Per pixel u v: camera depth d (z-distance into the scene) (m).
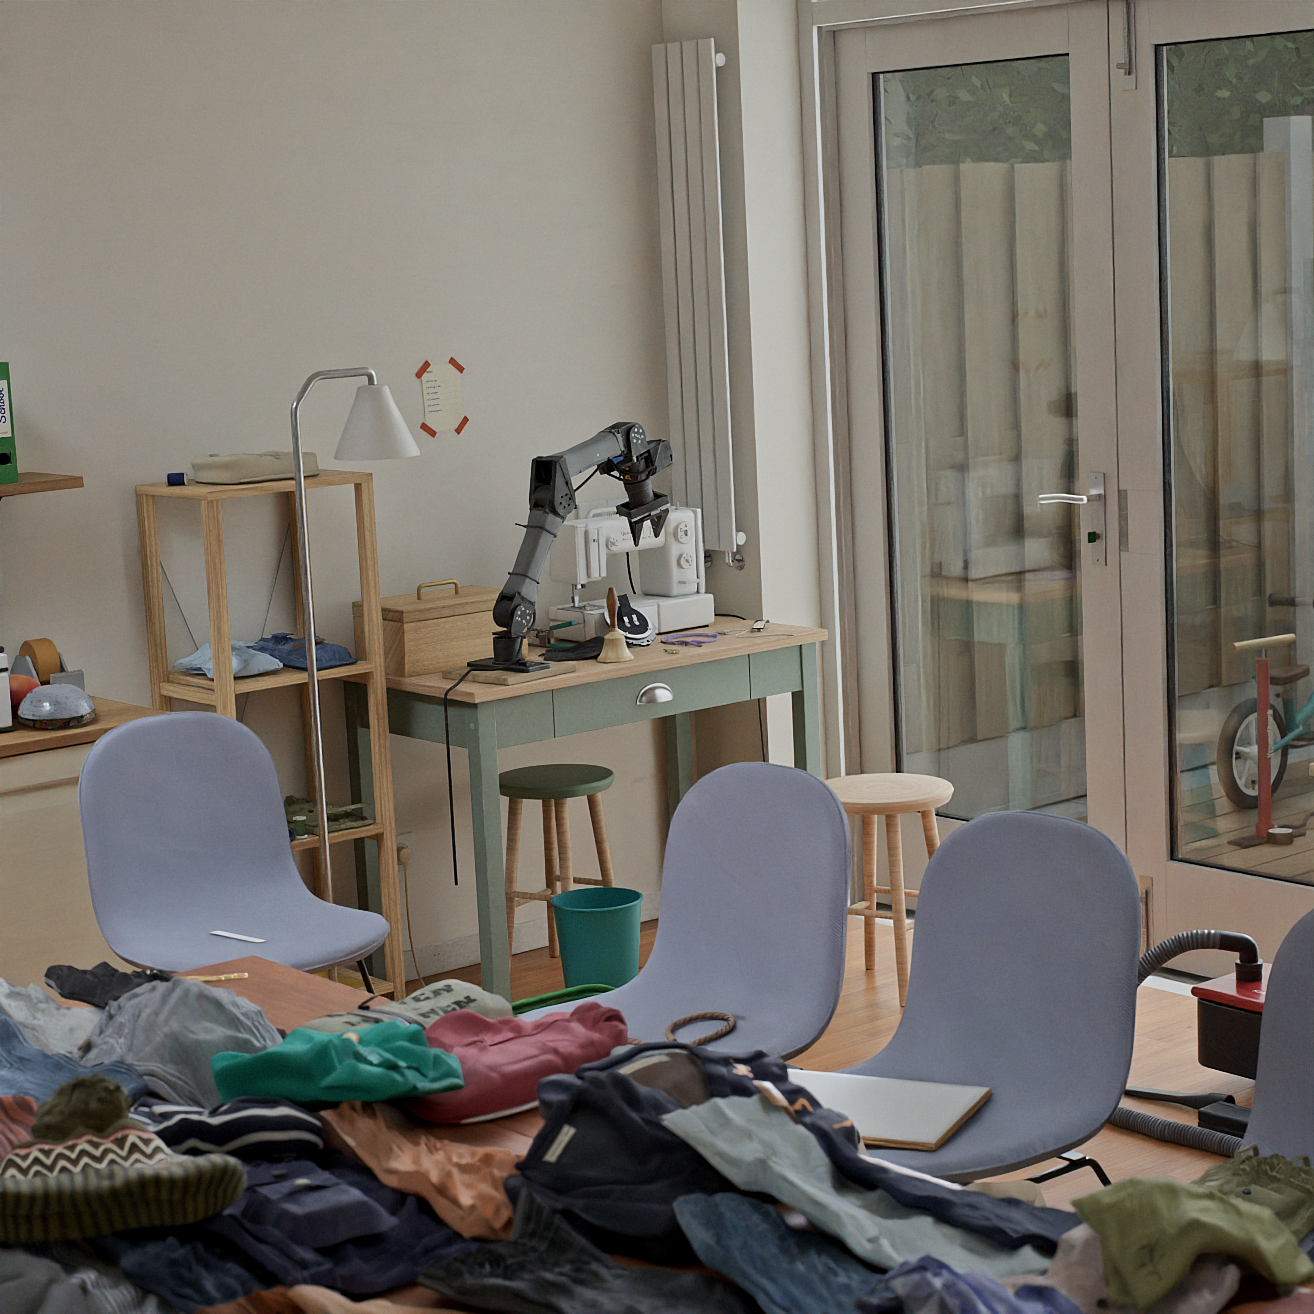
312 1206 2.580
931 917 4.145
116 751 5.139
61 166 5.700
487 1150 2.853
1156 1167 4.969
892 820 6.010
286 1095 2.878
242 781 5.298
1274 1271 2.295
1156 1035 5.741
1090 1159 3.886
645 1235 2.575
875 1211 2.597
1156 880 6.149
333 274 6.135
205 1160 2.600
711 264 6.542
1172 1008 5.924
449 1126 2.994
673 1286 2.431
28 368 5.694
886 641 6.709
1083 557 6.184
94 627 5.843
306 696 6.159
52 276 5.709
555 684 5.933
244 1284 2.496
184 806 5.228
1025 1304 2.268
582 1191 2.641
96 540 5.828
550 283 6.513
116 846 5.109
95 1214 2.571
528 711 5.927
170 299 5.886
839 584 6.748
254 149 5.981
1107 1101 3.839
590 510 6.445
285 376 6.082
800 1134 2.668
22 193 5.651
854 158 6.567
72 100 5.702
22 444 5.701
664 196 6.639
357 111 6.136
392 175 6.209
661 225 6.662
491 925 5.909
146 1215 2.565
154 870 5.165
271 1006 3.491
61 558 5.780
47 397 5.727
